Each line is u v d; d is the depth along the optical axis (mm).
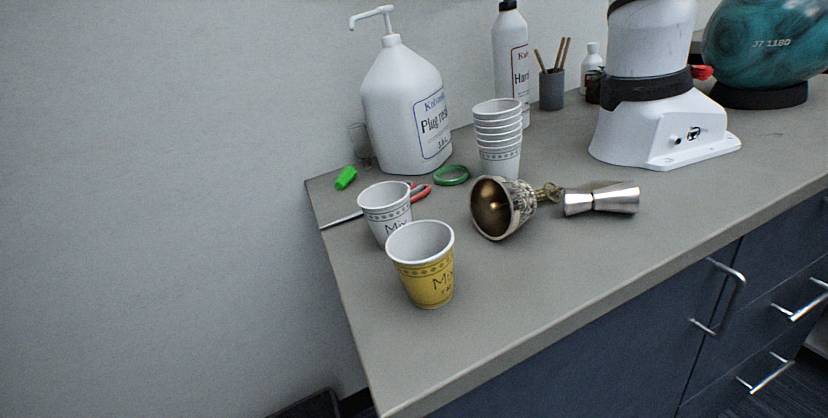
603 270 394
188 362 881
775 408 1003
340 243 541
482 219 502
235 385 970
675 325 534
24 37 534
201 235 763
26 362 729
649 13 475
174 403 915
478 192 498
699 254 414
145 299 773
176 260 764
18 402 757
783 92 635
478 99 897
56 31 545
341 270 484
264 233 818
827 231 637
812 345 1028
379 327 385
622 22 498
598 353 467
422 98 621
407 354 349
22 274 661
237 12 625
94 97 596
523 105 767
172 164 684
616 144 575
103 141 626
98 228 680
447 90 852
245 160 735
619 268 392
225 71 655
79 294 715
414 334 368
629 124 550
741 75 639
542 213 508
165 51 608
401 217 469
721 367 735
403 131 647
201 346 877
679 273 463
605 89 562
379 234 483
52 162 610
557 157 649
